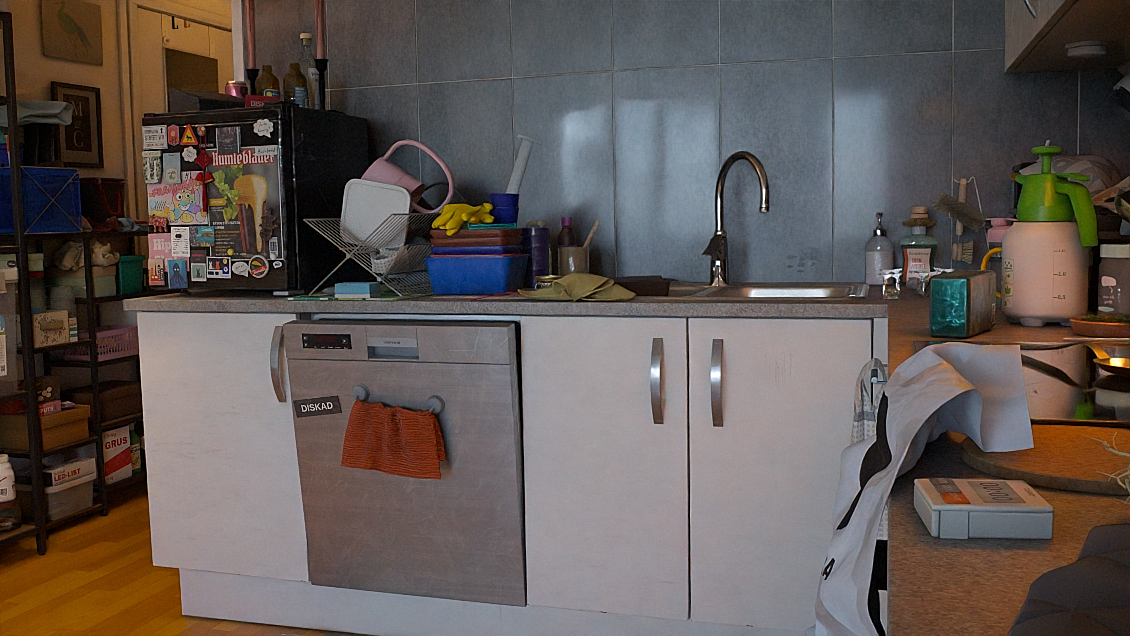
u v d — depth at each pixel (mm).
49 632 2760
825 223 2774
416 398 2472
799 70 2757
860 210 2744
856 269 2762
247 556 2724
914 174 2694
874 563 845
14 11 3754
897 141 2699
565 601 2460
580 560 2439
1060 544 590
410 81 3098
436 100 3079
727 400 2297
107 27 4217
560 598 2464
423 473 2441
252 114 2651
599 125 2936
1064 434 833
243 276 2705
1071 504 670
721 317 2306
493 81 3020
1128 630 443
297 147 2705
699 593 2359
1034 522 599
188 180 2729
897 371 826
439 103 3077
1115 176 2224
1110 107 2538
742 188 2832
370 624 2711
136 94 4372
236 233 2699
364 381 2506
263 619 2800
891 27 2676
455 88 3057
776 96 2781
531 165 3009
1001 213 2639
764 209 2539
